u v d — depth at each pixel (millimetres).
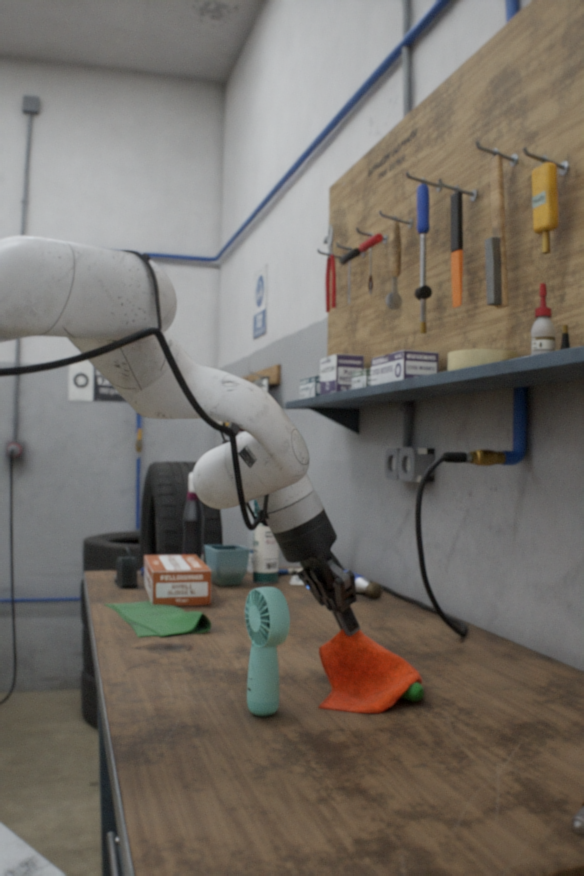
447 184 1378
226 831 594
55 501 3511
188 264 3695
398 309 1591
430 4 1534
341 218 1931
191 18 3111
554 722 847
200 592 1497
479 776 703
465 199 1314
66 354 3520
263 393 809
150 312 659
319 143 2199
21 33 3197
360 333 1798
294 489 910
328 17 2186
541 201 1015
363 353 1779
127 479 3615
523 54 1125
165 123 3649
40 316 588
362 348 1785
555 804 639
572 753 753
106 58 3456
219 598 1575
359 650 954
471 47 1372
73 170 3515
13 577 3228
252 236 3085
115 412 3594
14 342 3446
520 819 613
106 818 1835
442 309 1401
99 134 3550
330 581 930
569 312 1033
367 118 1886
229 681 1006
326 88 2200
